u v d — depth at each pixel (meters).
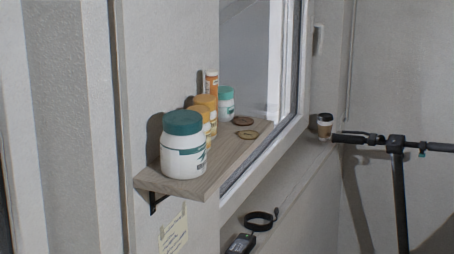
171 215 1.901
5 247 1.567
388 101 3.258
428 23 3.067
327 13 3.057
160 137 1.677
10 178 1.493
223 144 1.831
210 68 1.964
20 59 1.443
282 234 2.789
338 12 3.038
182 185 1.653
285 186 2.830
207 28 1.907
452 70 3.100
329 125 3.129
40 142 1.564
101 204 1.584
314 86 3.200
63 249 1.654
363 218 3.520
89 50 1.448
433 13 3.044
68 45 1.444
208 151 1.798
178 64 1.795
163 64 1.727
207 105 1.805
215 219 2.171
